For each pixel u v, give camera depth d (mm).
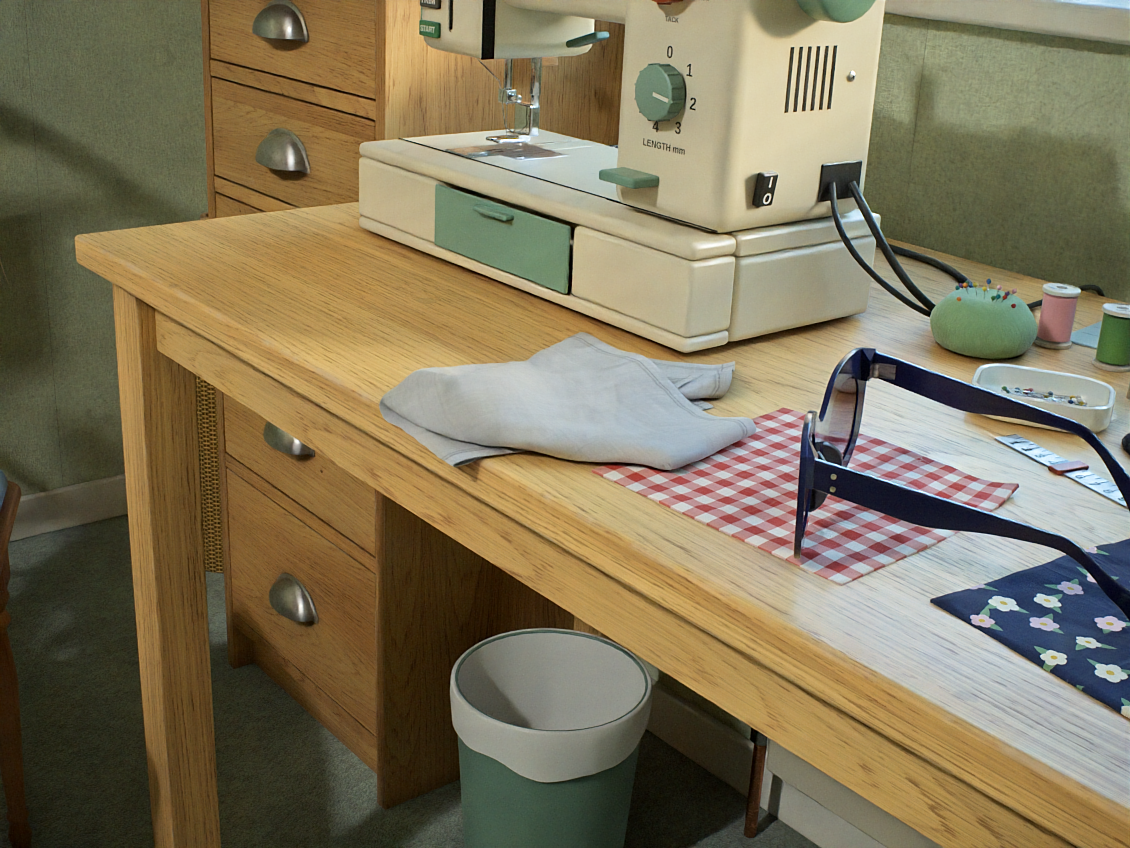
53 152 2097
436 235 1060
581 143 1167
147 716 1256
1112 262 1197
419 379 747
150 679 1230
